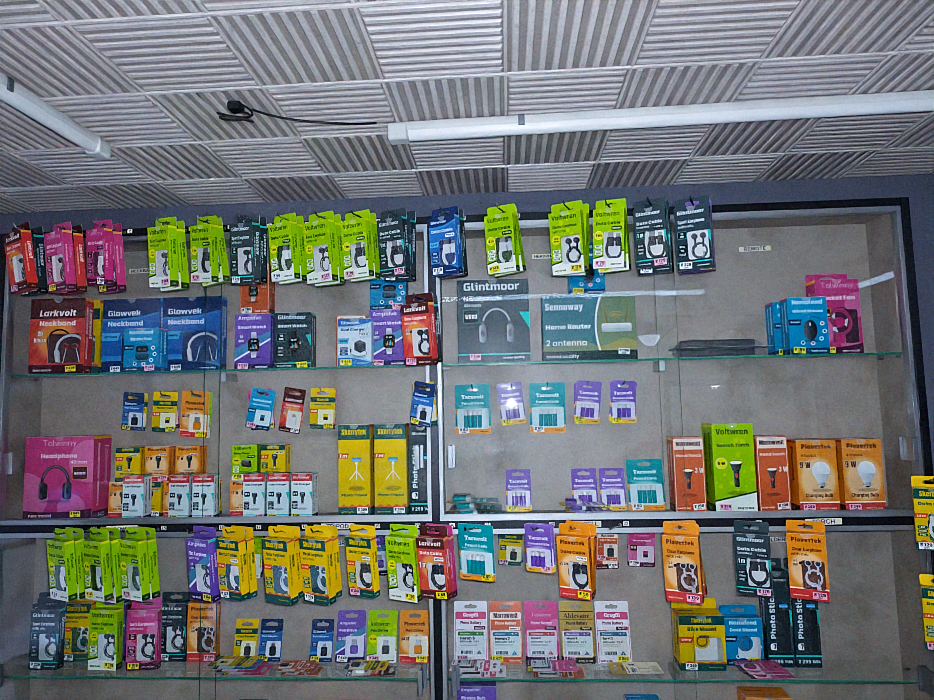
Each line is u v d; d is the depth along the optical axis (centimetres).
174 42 96.4
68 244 148.7
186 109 117.6
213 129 126.5
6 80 104.5
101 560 140.5
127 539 143.0
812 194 160.6
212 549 141.9
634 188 163.7
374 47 98.8
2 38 94.9
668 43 99.7
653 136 133.7
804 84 113.6
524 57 103.0
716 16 92.9
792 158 147.5
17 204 168.1
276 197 166.9
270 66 103.5
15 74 104.3
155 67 103.2
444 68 105.8
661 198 141.4
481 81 109.6
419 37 96.3
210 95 112.6
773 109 117.8
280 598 139.3
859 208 144.9
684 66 106.4
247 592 140.1
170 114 119.5
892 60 105.8
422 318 141.5
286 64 103.3
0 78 103.3
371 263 144.7
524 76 108.5
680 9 91.1
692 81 111.7
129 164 142.3
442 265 144.2
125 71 104.6
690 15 92.8
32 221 173.6
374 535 140.8
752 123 128.7
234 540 139.6
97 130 125.0
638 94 116.0
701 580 132.9
